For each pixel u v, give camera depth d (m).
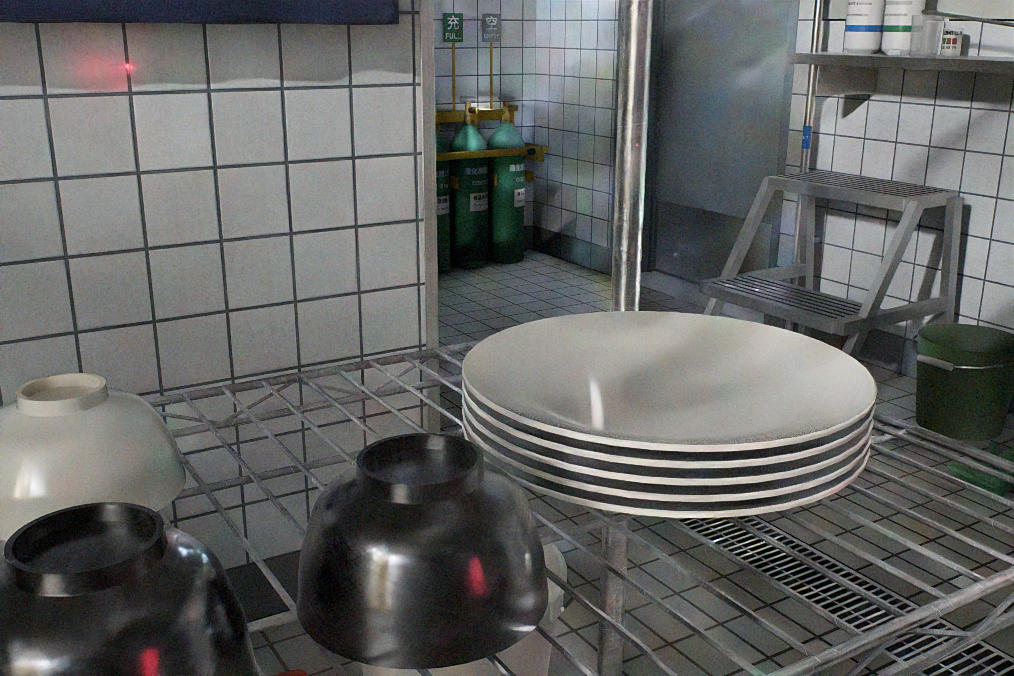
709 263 3.403
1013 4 2.185
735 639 1.482
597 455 0.476
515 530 0.415
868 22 2.348
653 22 3.401
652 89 3.472
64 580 0.337
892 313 2.261
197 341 1.363
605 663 0.968
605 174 3.558
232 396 0.686
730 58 3.174
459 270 3.696
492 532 0.405
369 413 1.533
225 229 1.343
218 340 1.379
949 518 1.847
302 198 1.388
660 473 0.495
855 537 1.778
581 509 1.879
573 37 3.593
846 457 0.500
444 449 0.452
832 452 0.505
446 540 0.396
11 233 1.208
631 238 0.841
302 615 0.423
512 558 0.410
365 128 1.409
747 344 0.638
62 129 1.208
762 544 1.758
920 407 2.253
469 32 3.648
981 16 2.252
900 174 2.520
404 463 0.439
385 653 0.396
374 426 1.544
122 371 1.321
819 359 0.599
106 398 0.532
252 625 0.432
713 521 1.843
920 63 2.122
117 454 0.508
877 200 2.275
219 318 1.371
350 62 1.373
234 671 0.367
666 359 0.637
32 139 1.193
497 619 0.404
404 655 0.395
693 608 1.560
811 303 2.321
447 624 0.395
